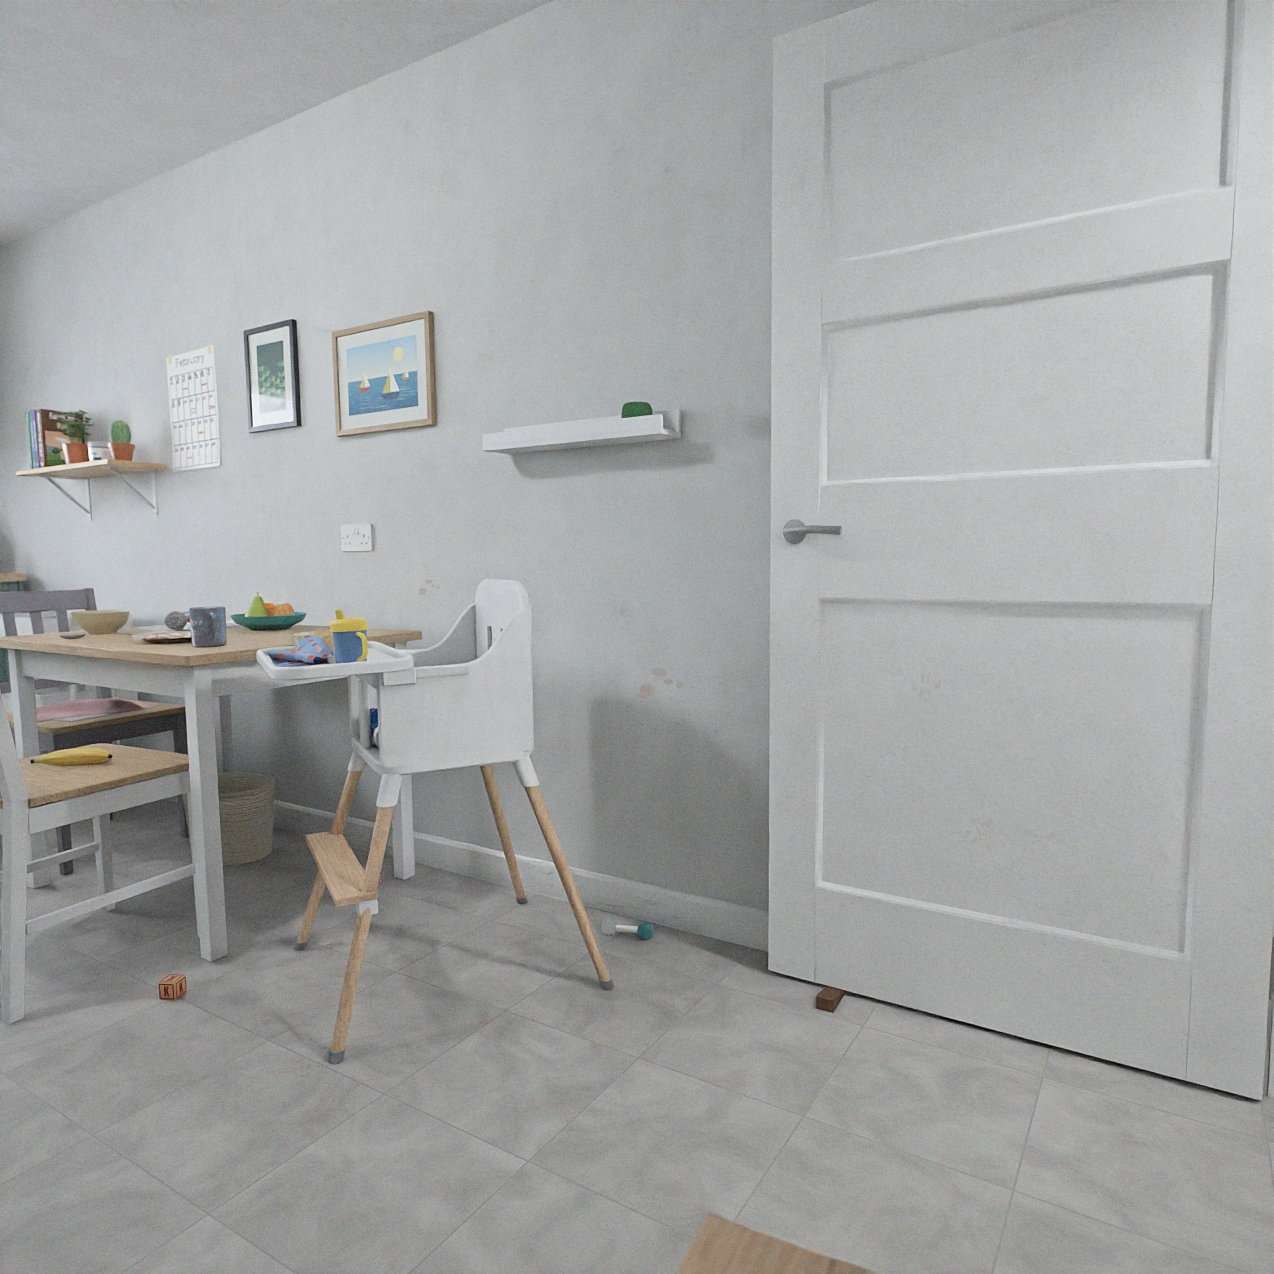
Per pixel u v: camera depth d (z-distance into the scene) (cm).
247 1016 180.1
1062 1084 154.1
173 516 327.2
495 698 182.6
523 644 184.5
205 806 201.4
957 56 158.8
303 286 276.6
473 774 255.6
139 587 344.3
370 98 253.7
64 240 351.5
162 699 342.6
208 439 310.8
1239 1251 116.9
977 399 162.1
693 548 209.7
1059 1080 155.3
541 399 230.1
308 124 268.8
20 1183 132.2
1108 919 158.0
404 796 254.0
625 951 207.9
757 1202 126.7
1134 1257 116.1
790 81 174.8
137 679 213.3
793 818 188.7
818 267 175.1
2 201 333.6
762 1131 142.3
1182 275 143.5
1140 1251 117.1
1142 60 143.8
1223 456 141.9
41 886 253.3
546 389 229.0
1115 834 156.1
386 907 235.8
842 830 183.9
